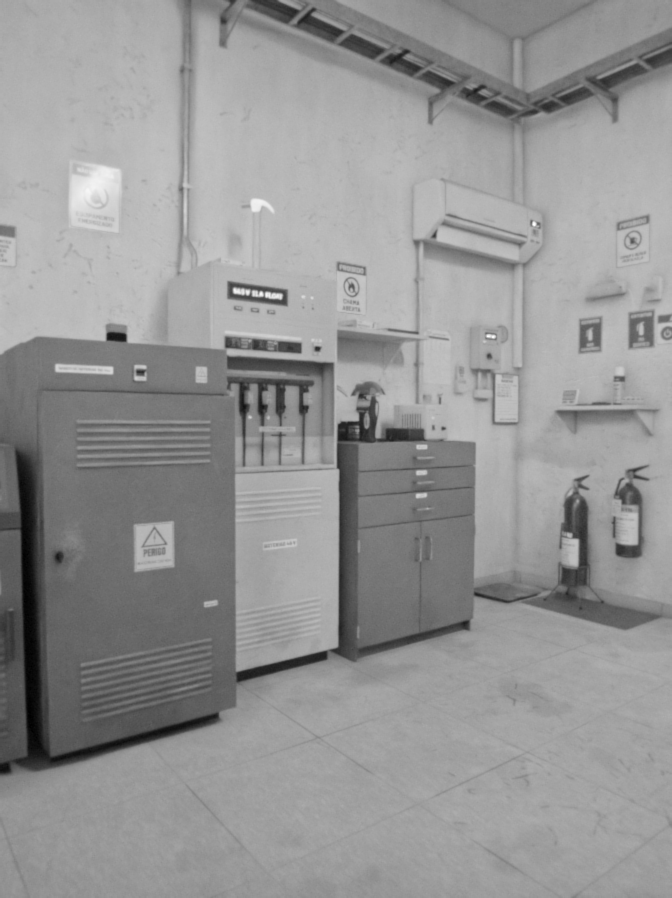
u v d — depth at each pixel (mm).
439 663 2666
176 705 1973
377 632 2722
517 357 3952
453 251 3656
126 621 1874
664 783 1742
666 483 3278
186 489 1973
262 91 2905
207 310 2337
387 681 2478
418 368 3486
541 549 3899
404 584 2804
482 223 3485
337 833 1539
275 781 1770
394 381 3423
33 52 2332
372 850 1475
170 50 2643
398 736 2035
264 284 2444
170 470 1941
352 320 3052
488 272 3835
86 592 1804
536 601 3597
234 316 2374
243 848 1479
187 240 2655
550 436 3837
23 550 1963
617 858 1434
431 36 3513
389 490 2737
